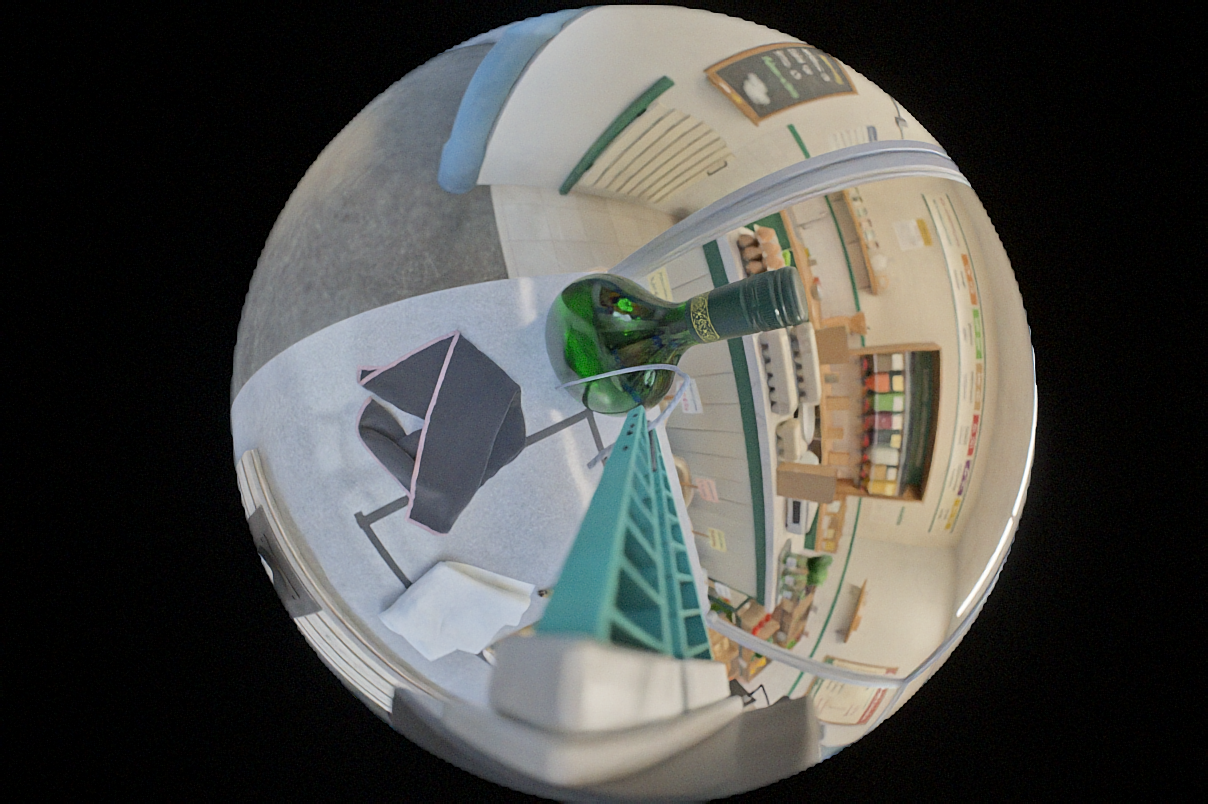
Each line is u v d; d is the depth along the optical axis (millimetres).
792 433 782
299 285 401
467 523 240
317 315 509
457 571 211
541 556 295
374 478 178
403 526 192
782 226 1598
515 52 212
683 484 1065
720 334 159
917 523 1658
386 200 621
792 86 431
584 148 924
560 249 1256
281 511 83
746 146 1026
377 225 628
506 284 271
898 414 1716
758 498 927
